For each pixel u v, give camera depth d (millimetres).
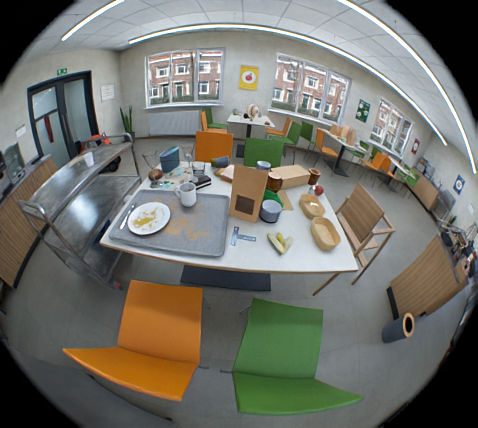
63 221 808
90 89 1832
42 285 781
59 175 715
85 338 650
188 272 1267
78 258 621
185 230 667
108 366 220
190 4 786
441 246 458
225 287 1198
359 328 864
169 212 713
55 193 562
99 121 2513
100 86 2049
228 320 1016
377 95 2201
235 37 2036
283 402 202
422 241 1607
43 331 441
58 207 478
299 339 566
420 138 2330
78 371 330
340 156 2996
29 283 689
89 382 303
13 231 621
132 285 711
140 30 1269
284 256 609
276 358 505
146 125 3594
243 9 983
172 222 694
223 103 3201
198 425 349
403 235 1724
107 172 2460
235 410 480
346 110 2807
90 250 1016
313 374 415
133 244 593
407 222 2007
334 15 528
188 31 1824
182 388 230
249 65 2506
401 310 740
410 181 2685
